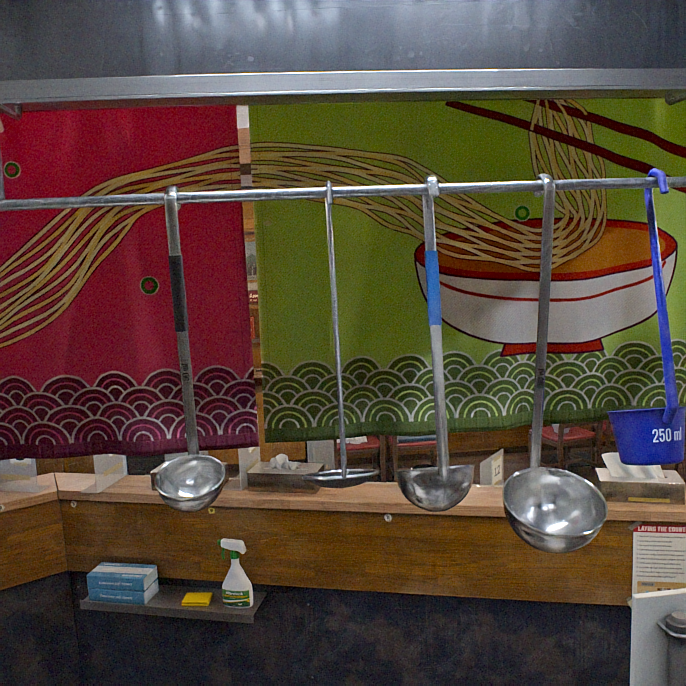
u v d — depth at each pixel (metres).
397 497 2.177
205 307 0.901
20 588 2.370
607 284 0.946
